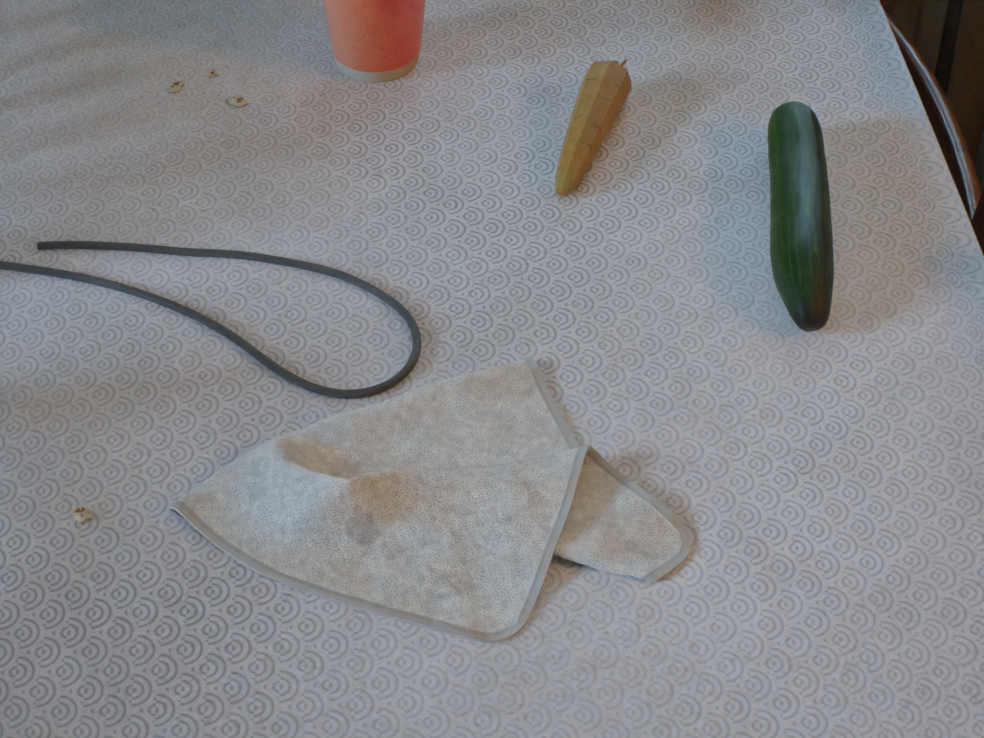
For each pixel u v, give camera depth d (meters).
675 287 1.039
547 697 0.828
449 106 1.168
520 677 0.837
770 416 0.963
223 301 1.027
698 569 0.885
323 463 0.931
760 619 0.862
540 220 1.082
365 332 1.009
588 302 1.029
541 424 0.955
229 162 1.123
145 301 1.027
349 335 1.007
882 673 0.838
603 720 0.819
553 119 1.158
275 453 0.915
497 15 1.248
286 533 0.890
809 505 0.916
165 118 1.158
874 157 1.133
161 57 1.210
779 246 1.022
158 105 1.169
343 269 1.048
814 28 1.242
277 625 0.857
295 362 0.991
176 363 0.990
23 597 0.867
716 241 1.070
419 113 1.162
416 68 1.200
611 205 1.093
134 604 0.865
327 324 1.014
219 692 0.828
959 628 0.857
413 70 1.198
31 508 0.910
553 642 0.852
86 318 1.016
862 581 0.879
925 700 0.826
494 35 1.230
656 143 1.140
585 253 1.060
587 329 1.012
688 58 1.211
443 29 1.235
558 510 0.898
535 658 0.845
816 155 1.074
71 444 0.943
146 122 1.155
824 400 0.972
